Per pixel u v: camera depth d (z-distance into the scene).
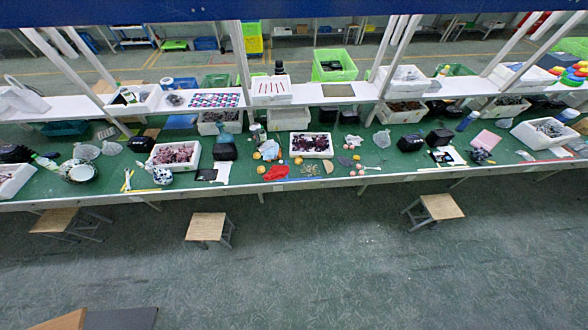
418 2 0.558
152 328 1.538
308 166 1.620
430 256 1.859
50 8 0.499
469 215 2.114
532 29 5.327
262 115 2.064
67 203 1.511
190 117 2.044
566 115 1.870
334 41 5.143
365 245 1.926
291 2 0.533
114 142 1.823
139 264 1.826
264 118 1.975
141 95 1.597
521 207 2.169
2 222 2.084
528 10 0.598
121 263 1.832
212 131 1.835
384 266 1.808
